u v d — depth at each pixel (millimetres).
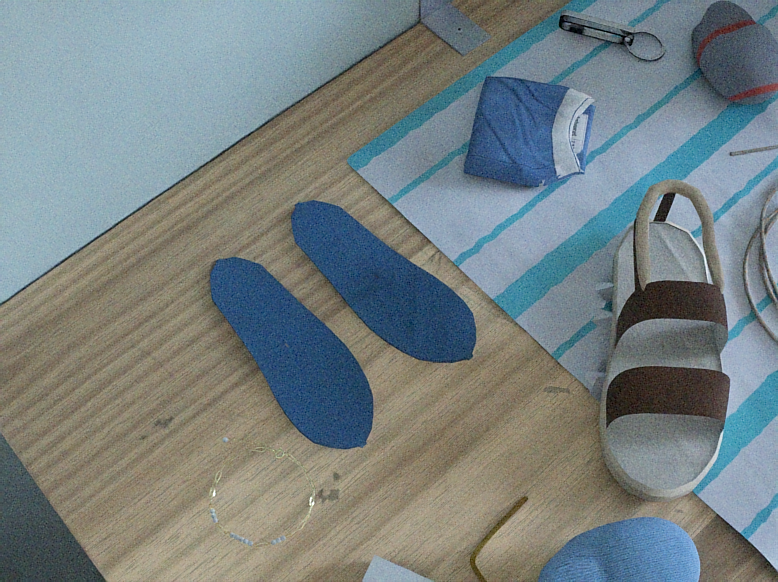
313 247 653
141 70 586
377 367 613
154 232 665
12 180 574
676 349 595
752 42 675
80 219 642
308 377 607
